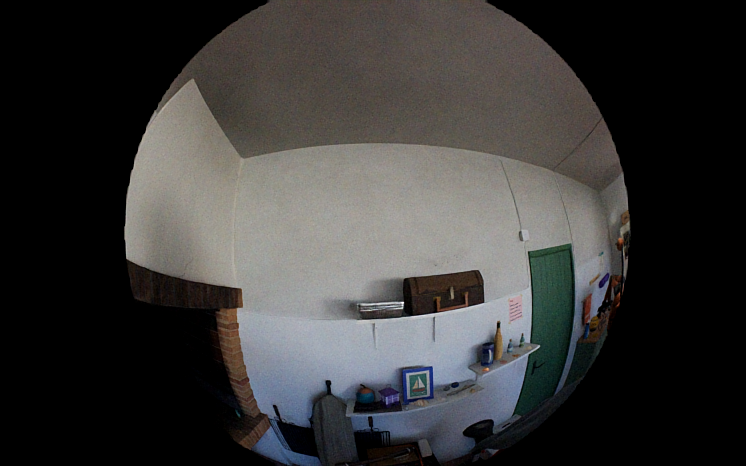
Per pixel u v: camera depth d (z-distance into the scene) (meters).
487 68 0.652
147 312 0.348
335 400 0.798
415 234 1.195
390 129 1.241
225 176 1.034
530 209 1.327
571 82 0.352
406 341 1.009
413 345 1.003
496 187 1.350
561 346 0.956
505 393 0.861
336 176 1.278
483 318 1.061
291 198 1.215
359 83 0.852
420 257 1.157
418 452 0.540
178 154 0.495
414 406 0.740
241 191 1.212
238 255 1.080
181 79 0.266
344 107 1.020
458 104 0.981
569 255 1.239
